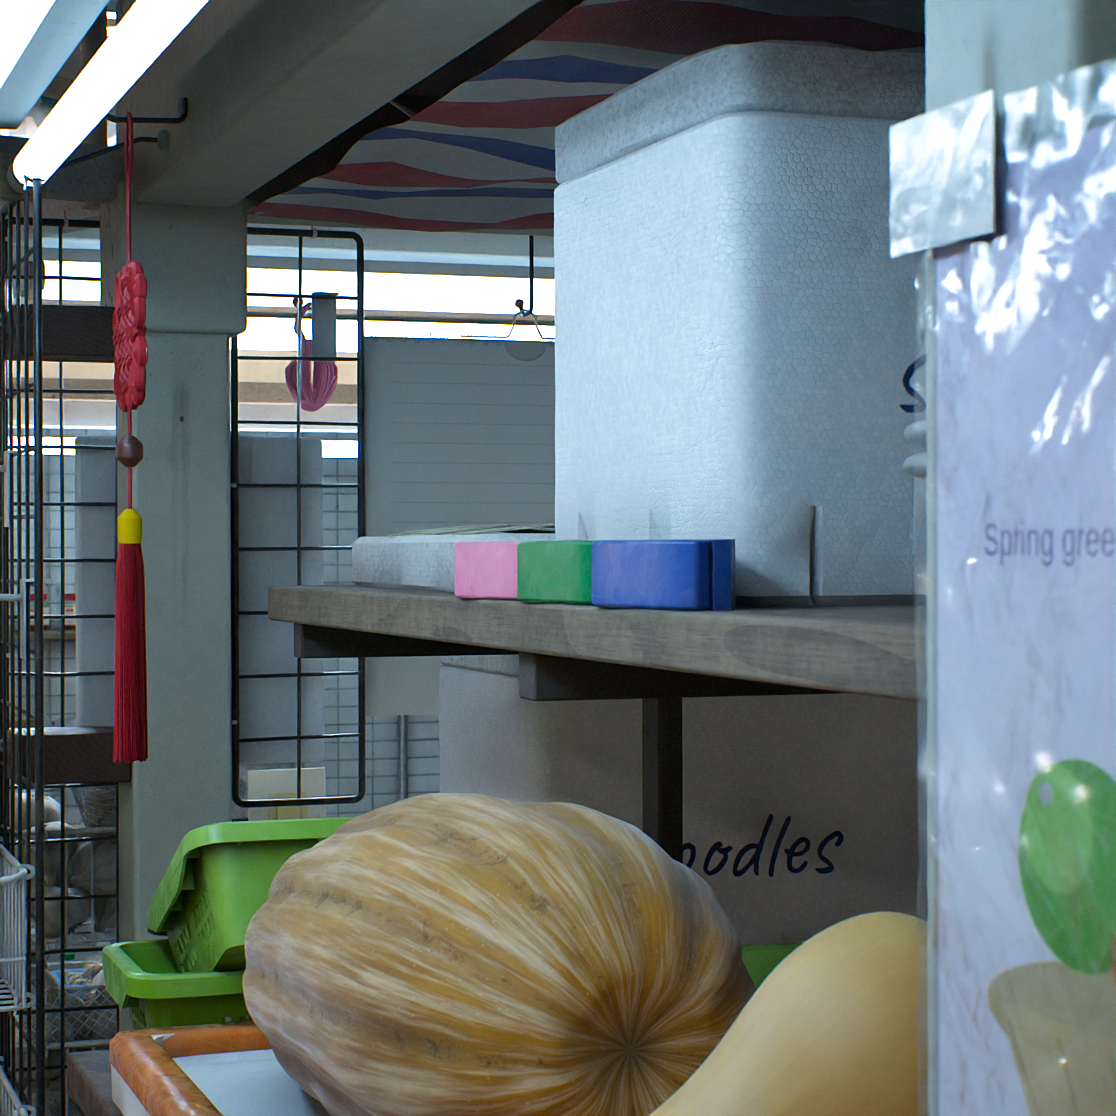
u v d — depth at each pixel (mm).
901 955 805
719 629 945
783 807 1863
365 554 1662
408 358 2085
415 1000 1012
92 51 1979
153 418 1911
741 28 1242
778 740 1861
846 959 809
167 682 1915
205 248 1913
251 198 1923
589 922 1006
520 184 1763
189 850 1421
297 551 2042
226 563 1931
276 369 4939
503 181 1725
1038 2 602
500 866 1042
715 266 1068
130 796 1920
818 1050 791
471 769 1927
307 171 1953
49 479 6460
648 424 1144
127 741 1650
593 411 1217
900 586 1079
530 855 1039
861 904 1885
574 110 1482
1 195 1797
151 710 1911
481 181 1687
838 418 1068
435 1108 1001
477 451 2101
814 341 1064
